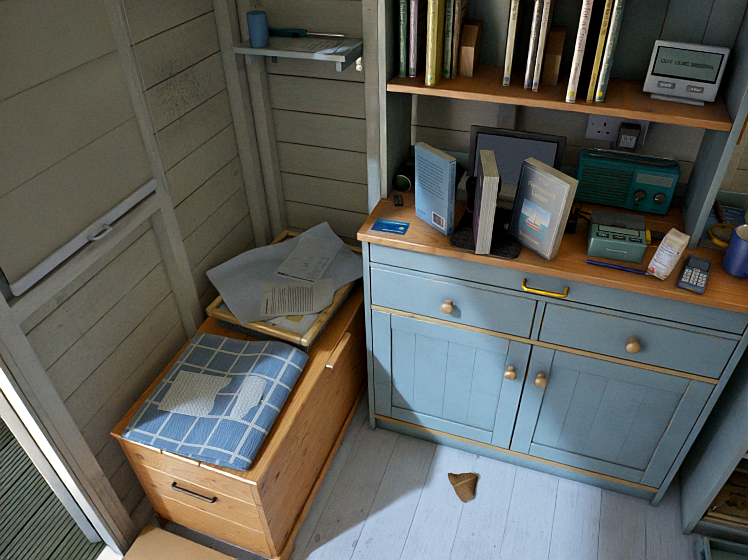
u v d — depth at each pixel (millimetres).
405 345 1584
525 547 1546
